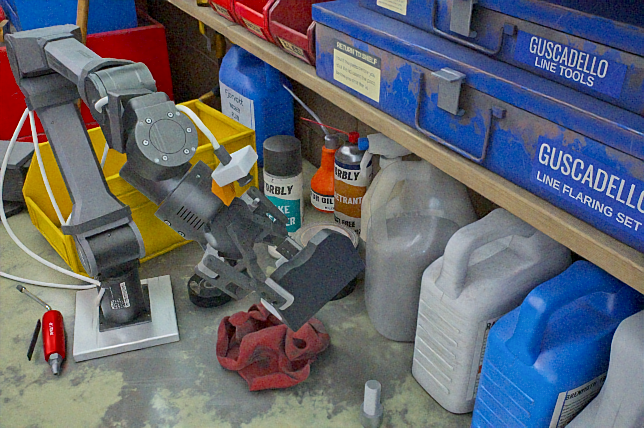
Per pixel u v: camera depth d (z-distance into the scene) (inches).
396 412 31.98
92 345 35.29
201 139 51.78
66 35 29.40
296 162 39.65
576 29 17.06
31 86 32.41
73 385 33.61
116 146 23.25
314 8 26.63
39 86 32.61
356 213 43.45
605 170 16.58
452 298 28.76
